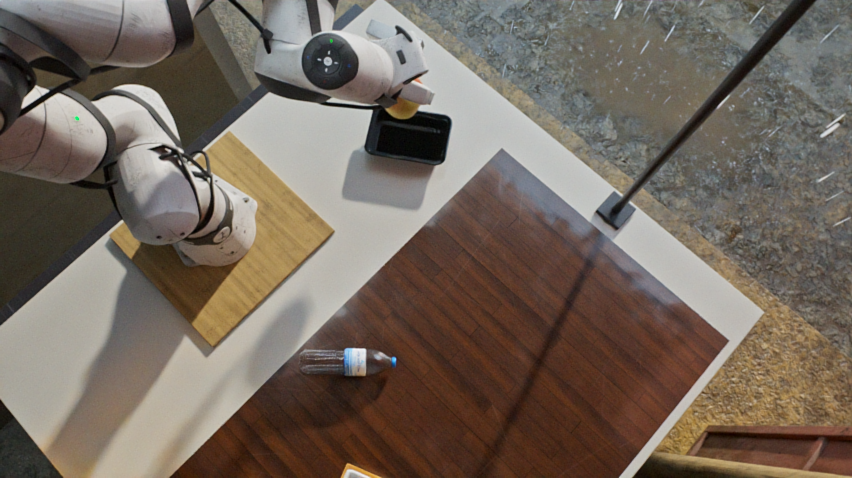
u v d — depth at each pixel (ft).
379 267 3.883
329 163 4.094
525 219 3.970
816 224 7.096
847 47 7.833
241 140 4.147
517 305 3.805
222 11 7.954
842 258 6.989
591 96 7.639
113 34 1.931
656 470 5.252
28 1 1.735
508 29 7.920
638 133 7.489
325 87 2.427
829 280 6.917
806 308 6.818
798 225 7.108
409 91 3.064
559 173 4.066
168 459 3.552
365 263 3.892
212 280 3.831
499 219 3.970
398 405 3.633
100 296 3.836
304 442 3.574
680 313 3.786
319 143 4.138
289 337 3.757
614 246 3.914
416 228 3.958
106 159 2.544
